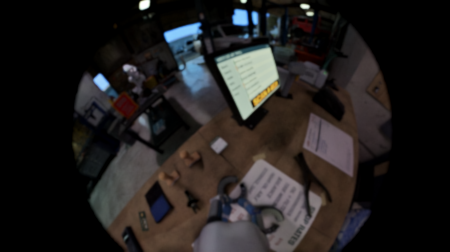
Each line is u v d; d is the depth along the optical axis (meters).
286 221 0.175
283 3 3.438
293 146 0.299
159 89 1.072
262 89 0.261
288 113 0.385
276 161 0.283
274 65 0.271
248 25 3.362
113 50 1.550
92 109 0.813
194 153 0.321
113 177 1.217
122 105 0.709
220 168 0.297
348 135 0.264
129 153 1.578
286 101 0.430
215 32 3.197
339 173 0.202
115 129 1.197
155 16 1.641
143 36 2.412
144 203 0.232
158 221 0.188
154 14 1.526
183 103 2.215
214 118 0.426
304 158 0.250
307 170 0.229
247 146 0.328
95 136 1.060
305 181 0.214
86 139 0.894
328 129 0.305
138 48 2.650
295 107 0.400
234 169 0.290
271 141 0.325
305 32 4.072
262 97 0.269
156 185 0.271
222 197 0.140
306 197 0.188
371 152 0.473
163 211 0.210
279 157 0.288
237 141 0.345
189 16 3.137
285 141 0.315
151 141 1.666
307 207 0.172
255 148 0.320
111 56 1.627
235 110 0.220
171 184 0.268
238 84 0.203
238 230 0.061
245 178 0.269
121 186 1.094
